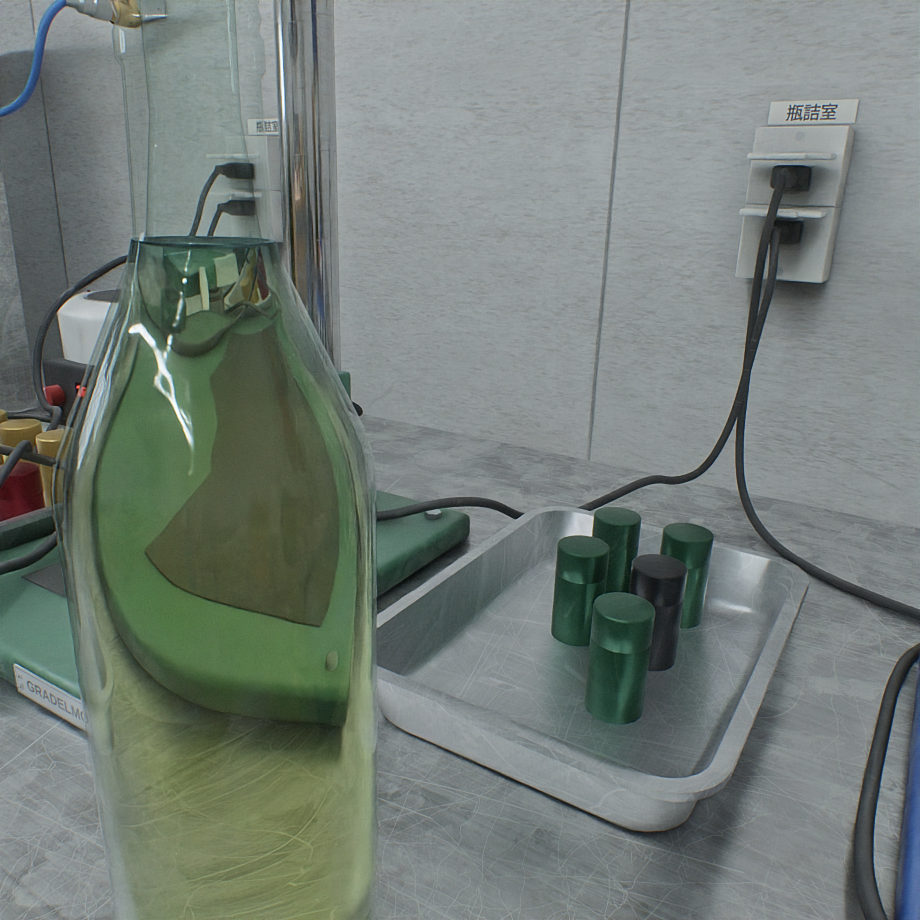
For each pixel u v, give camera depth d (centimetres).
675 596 42.8
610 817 32.8
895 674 43.6
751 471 77.0
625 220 77.1
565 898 29.8
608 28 73.2
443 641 45.5
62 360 78.3
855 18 63.0
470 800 34.5
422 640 43.7
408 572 53.9
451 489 71.4
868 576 57.0
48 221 126.3
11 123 124.7
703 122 71.0
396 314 94.7
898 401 68.6
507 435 90.8
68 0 93.0
